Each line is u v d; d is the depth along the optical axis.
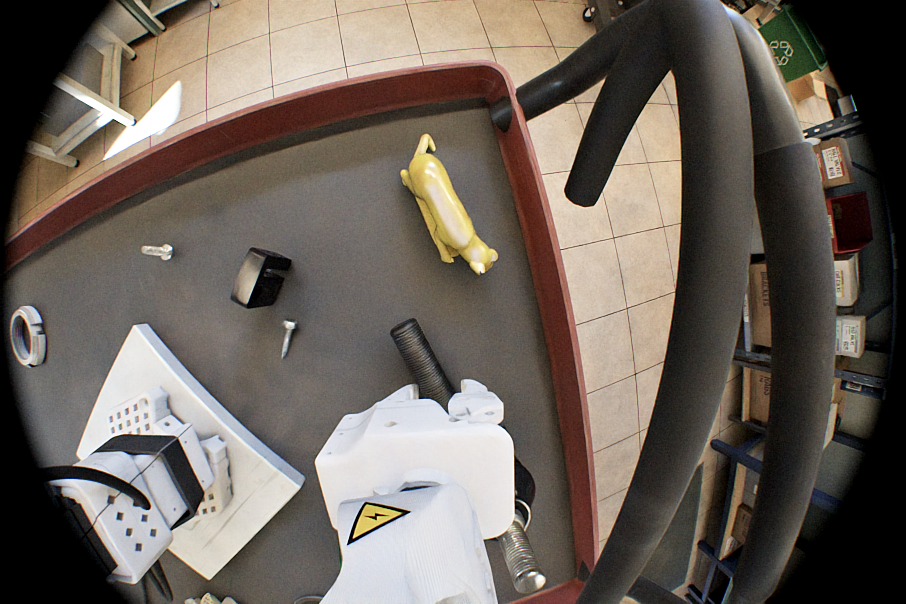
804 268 0.067
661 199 1.095
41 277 0.142
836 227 0.710
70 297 0.149
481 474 0.082
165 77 0.817
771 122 0.065
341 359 0.181
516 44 0.997
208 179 0.165
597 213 1.056
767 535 0.078
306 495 0.180
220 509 0.142
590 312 1.064
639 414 1.115
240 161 0.167
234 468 0.158
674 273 1.113
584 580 0.190
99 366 0.155
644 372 1.108
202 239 0.166
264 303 0.158
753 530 0.086
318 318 0.178
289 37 0.885
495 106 0.168
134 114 0.806
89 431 0.140
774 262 0.078
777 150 0.066
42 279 0.142
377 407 0.101
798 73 0.803
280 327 0.175
